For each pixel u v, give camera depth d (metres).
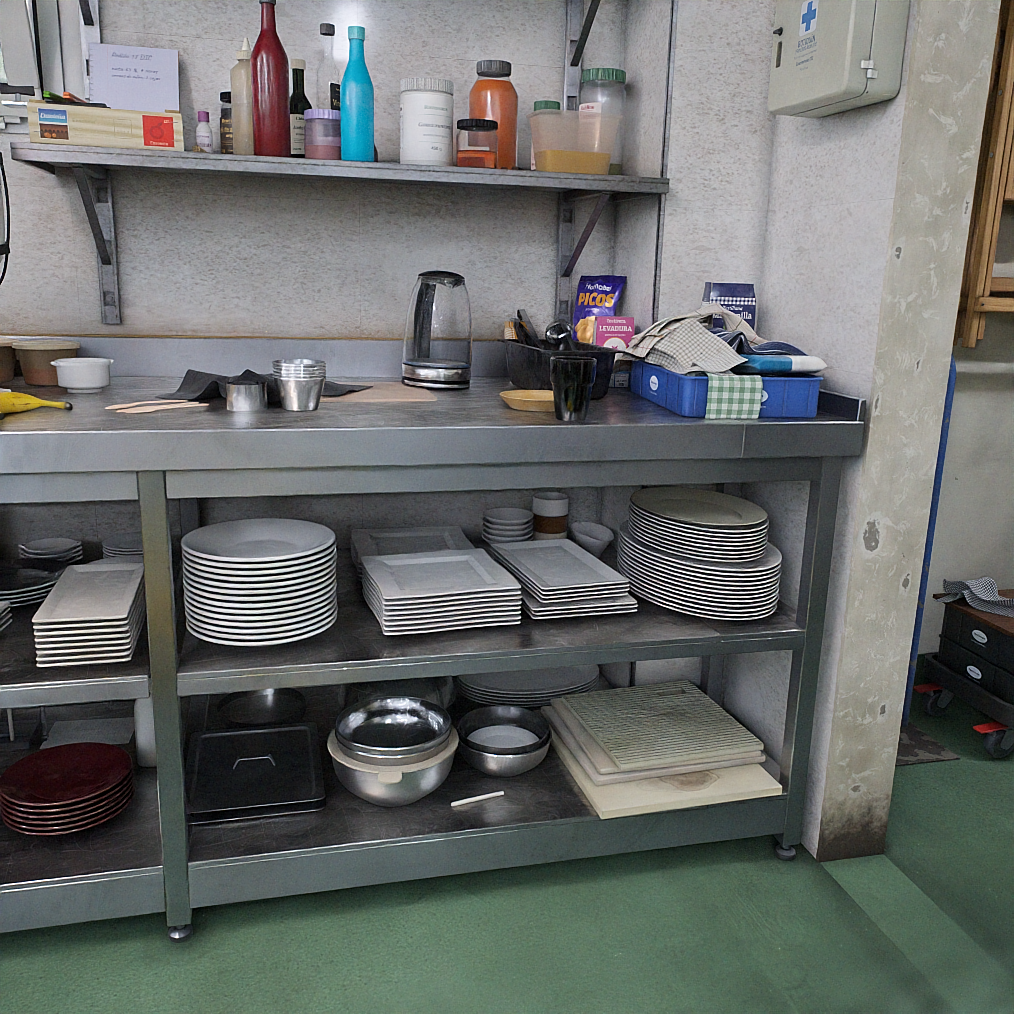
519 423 1.619
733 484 2.181
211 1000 1.570
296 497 2.280
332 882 1.743
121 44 1.970
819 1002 1.603
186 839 1.663
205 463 1.490
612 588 1.925
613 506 2.382
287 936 1.723
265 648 1.696
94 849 1.698
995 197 2.342
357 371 2.220
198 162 1.758
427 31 2.104
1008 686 2.400
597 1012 1.567
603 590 1.905
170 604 1.552
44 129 1.688
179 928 1.705
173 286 2.104
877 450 1.782
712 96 2.013
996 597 2.565
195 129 2.040
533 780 1.966
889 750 1.959
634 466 1.695
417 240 2.205
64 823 1.717
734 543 1.845
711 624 1.873
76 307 2.067
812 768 1.996
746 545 1.890
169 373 2.122
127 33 1.968
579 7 2.156
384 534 2.236
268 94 1.804
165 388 1.930
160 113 1.738
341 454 1.538
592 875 1.920
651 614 1.918
